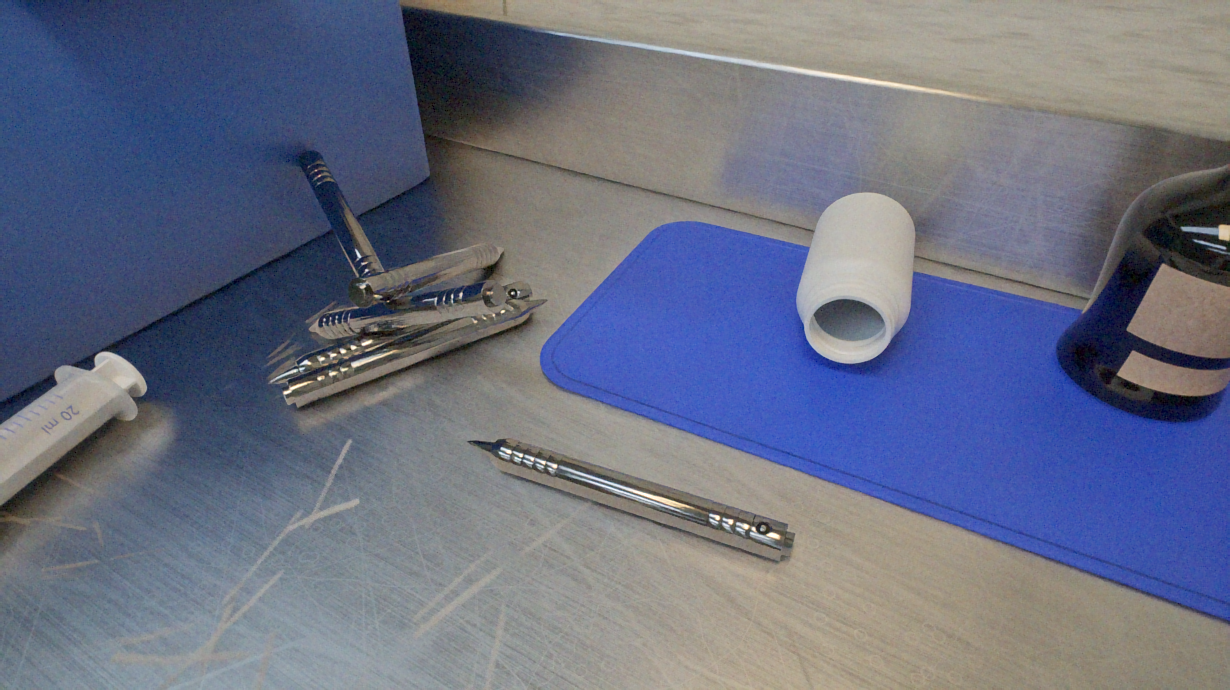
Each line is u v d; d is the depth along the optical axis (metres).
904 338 0.328
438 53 0.478
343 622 0.218
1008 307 0.347
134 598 0.225
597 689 0.202
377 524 0.248
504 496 0.257
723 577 0.230
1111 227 0.331
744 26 0.382
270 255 0.380
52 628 0.217
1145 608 0.221
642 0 0.403
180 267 0.340
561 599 0.224
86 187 0.295
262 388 0.304
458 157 0.496
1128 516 0.247
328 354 0.303
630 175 0.453
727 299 0.353
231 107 0.336
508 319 0.330
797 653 0.210
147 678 0.205
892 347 0.322
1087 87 0.320
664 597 0.225
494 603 0.223
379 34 0.393
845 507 0.253
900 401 0.294
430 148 0.509
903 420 0.285
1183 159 0.303
